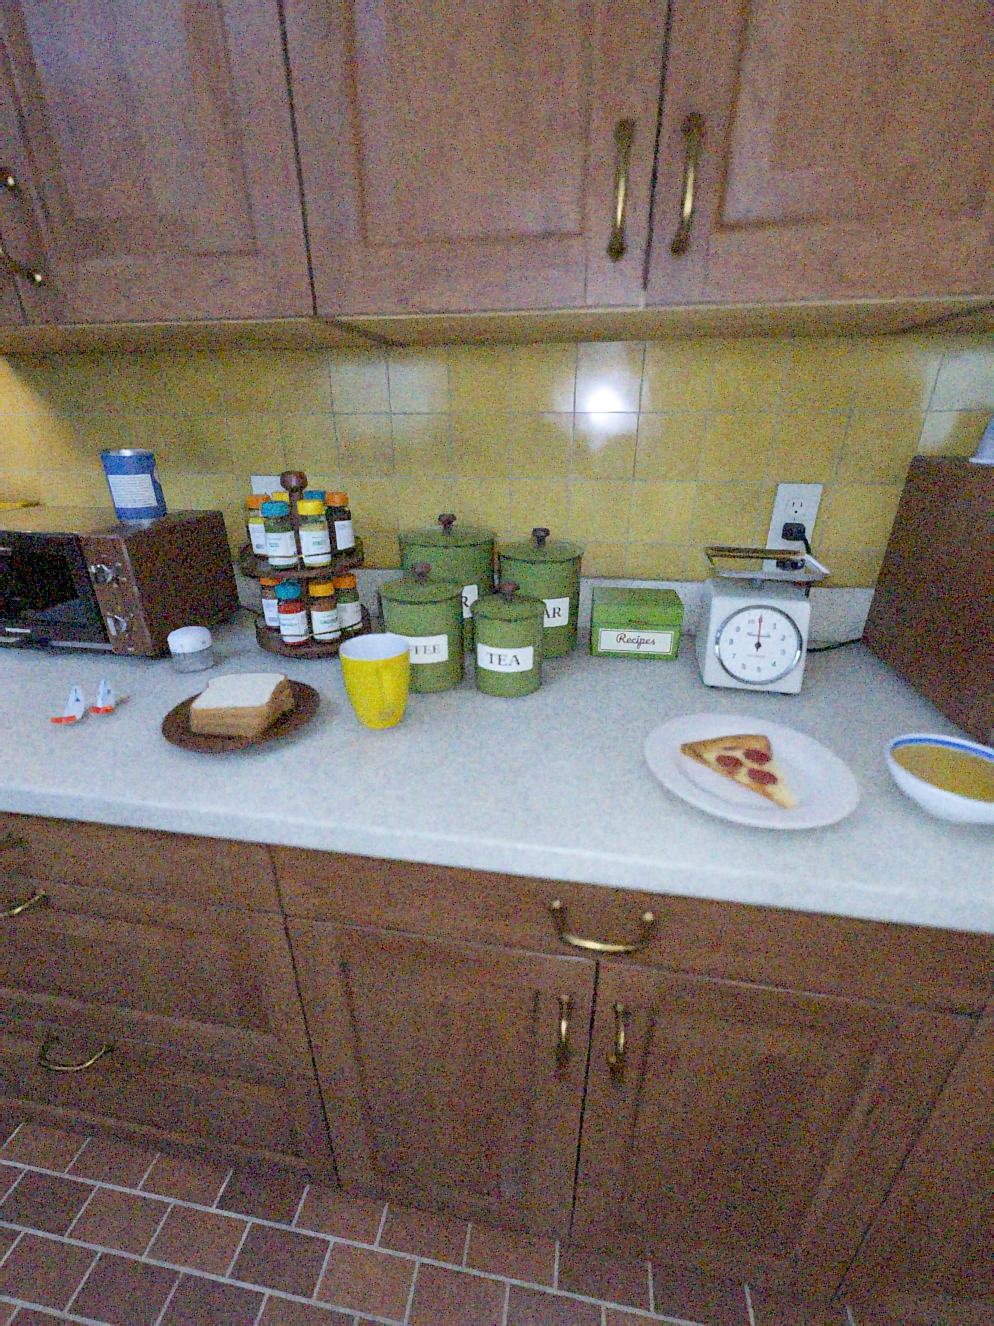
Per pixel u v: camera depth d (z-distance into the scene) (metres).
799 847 0.536
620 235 0.563
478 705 0.799
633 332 0.800
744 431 0.918
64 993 0.850
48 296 0.713
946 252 0.553
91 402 1.083
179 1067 0.869
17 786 0.628
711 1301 0.896
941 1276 0.755
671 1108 0.711
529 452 0.986
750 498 0.956
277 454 1.063
